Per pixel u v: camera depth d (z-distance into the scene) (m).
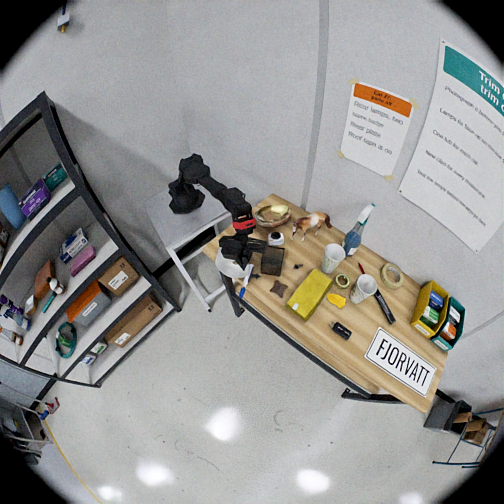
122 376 1.191
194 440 0.934
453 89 0.174
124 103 0.733
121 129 0.827
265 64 0.529
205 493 0.607
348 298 0.673
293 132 0.701
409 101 0.317
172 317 1.544
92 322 0.974
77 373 1.110
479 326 0.432
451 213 0.412
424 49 0.150
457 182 0.342
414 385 0.430
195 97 0.891
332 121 0.558
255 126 0.804
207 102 0.870
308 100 0.555
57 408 0.768
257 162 0.965
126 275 1.082
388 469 0.566
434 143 0.340
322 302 0.672
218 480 0.712
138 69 0.639
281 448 0.901
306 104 0.573
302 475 0.725
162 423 0.993
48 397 0.805
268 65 0.527
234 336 1.451
